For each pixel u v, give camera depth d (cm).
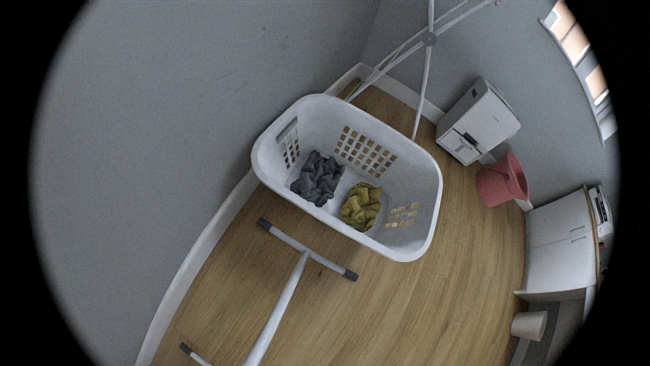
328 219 36.1
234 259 50.9
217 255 50.1
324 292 51.6
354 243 60.8
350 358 40.5
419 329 47.5
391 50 80.2
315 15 32.2
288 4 23.1
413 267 59.6
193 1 9.7
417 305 52.5
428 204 45.5
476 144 72.8
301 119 54.8
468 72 62.5
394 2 54.4
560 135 35.7
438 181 46.6
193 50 15.3
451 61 64.5
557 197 54.5
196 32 13.7
